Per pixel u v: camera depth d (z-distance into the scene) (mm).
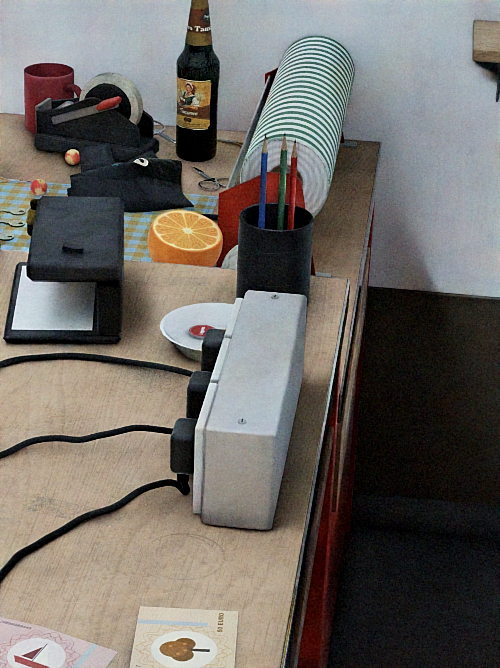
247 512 1405
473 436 2987
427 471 3030
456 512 3053
